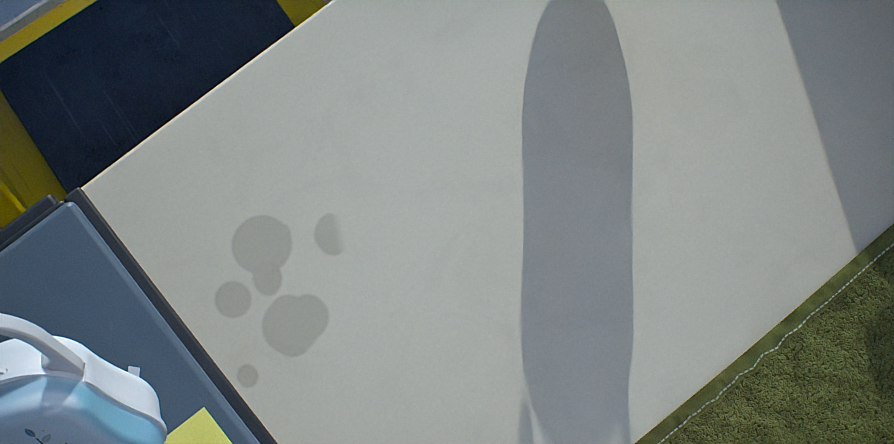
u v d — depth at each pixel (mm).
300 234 839
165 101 1543
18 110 1541
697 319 828
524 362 822
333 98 857
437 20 868
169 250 837
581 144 851
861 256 832
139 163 849
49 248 713
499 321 828
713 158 849
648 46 865
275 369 821
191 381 699
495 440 812
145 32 1561
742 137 852
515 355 823
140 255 836
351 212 842
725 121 854
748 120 854
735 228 840
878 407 812
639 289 832
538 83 859
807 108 856
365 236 839
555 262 835
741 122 854
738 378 816
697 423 811
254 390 819
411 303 830
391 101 857
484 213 842
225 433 693
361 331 826
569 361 822
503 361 822
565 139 852
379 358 823
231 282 833
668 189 845
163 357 701
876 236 839
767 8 870
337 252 837
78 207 722
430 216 841
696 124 854
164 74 1550
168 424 694
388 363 822
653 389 819
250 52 1555
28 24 1018
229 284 832
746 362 818
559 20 868
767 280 833
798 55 864
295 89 859
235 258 836
